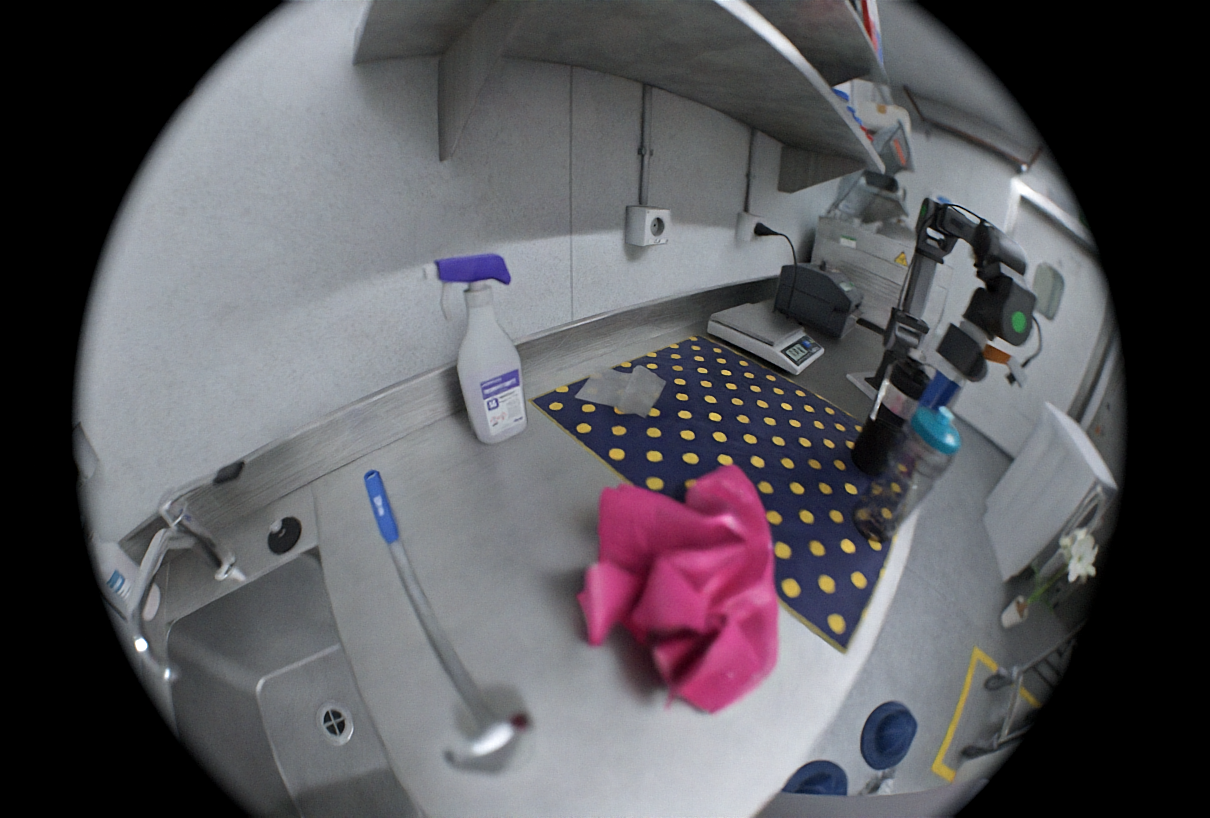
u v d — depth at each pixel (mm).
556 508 401
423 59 233
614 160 507
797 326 742
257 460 326
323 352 376
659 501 314
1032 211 735
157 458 207
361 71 196
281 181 221
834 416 551
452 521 378
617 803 158
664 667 225
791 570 326
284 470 364
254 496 337
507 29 152
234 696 204
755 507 336
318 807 151
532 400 568
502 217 453
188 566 232
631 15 179
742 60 252
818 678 228
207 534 231
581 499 412
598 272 626
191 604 193
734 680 234
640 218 569
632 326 704
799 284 868
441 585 313
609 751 197
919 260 442
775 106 409
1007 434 1636
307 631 348
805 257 1219
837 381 654
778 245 1019
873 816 104
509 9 136
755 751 184
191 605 192
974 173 1005
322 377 390
